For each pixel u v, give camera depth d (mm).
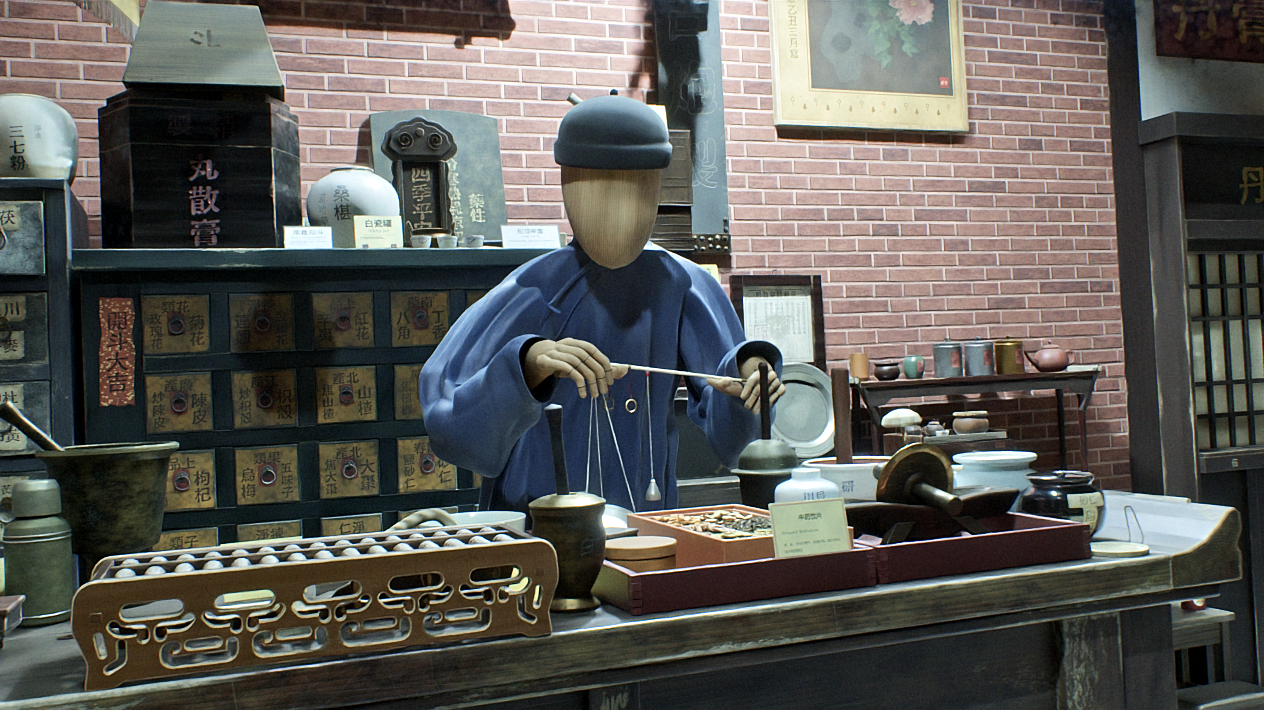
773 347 1889
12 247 2196
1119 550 1473
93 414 2257
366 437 2442
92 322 2264
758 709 1289
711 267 2910
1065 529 1446
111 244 2424
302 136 2908
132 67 2362
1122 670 1446
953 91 3601
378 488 2442
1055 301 3726
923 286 3549
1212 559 1479
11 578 1324
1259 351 4000
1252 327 3994
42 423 2209
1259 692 3424
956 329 3586
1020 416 3657
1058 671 1429
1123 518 1628
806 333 3386
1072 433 3728
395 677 1108
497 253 2519
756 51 3377
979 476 1684
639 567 1337
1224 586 3869
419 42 3027
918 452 1533
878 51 3509
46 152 2275
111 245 2424
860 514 1471
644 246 1891
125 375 2280
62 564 1346
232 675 1057
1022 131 3708
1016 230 3683
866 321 3471
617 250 1854
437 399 1854
